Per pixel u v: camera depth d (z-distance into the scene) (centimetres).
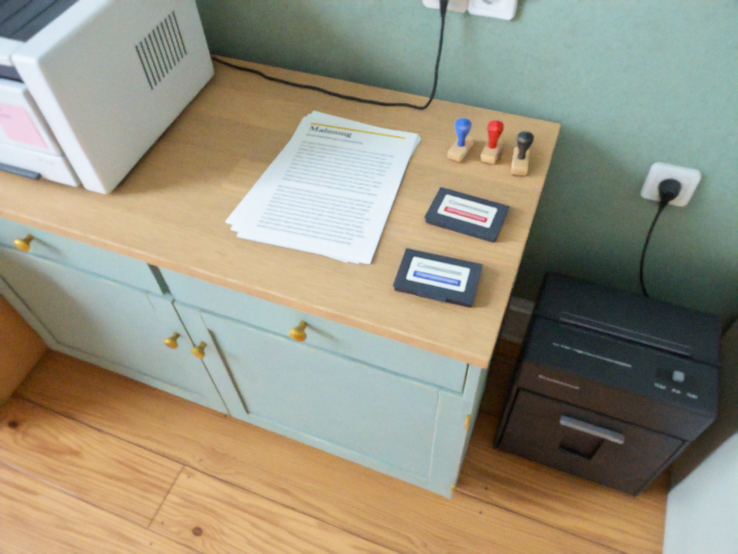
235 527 134.0
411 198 94.1
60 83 81.5
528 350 108.5
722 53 87.8
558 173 115.3
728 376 118.6
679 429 105.8
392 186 95.4
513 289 140.1
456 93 110.2
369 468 140.9
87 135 88.5
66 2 95.5
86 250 101.0
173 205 95.4
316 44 113.5
